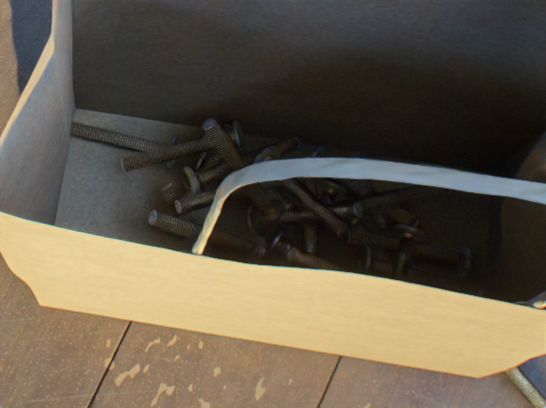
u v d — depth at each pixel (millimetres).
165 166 672
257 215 645
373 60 561
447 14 508
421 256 641
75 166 672
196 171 656
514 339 405
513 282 559
